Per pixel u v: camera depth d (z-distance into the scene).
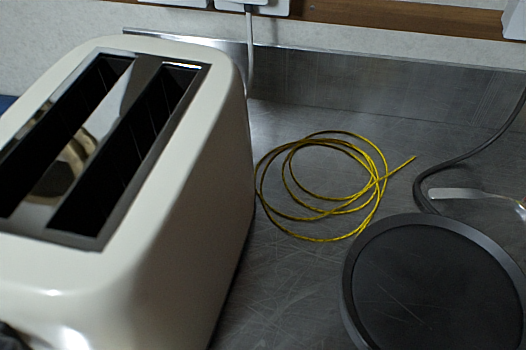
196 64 0.348
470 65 0.520
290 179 0.520
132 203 0.258
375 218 0.483
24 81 0.698
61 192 0.261
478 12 0.476
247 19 0.478
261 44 0.548
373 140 0.564
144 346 0.269
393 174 0.526
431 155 0.547
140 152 0.341
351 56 0.536
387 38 0.523
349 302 0.398
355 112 0.600
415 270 0.423
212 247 0.333
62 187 0.264
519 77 0.515
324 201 0.498
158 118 0.361
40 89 0.327
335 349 0.389
